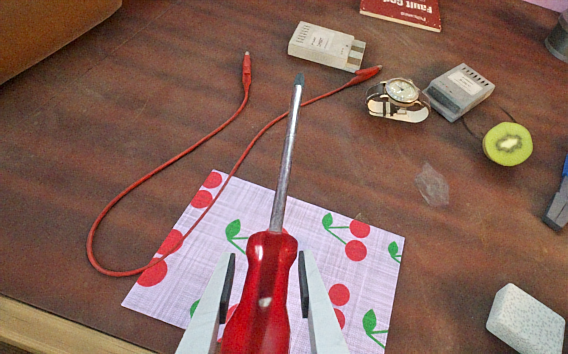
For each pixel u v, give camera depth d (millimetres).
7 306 286
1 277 298
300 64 550
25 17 412
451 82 561
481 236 416
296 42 549
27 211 335
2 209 332
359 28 647
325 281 346
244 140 437
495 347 340
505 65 665
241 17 598
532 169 504
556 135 563
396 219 408
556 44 719
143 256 330
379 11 684
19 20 407
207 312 125
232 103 472
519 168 500
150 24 540
